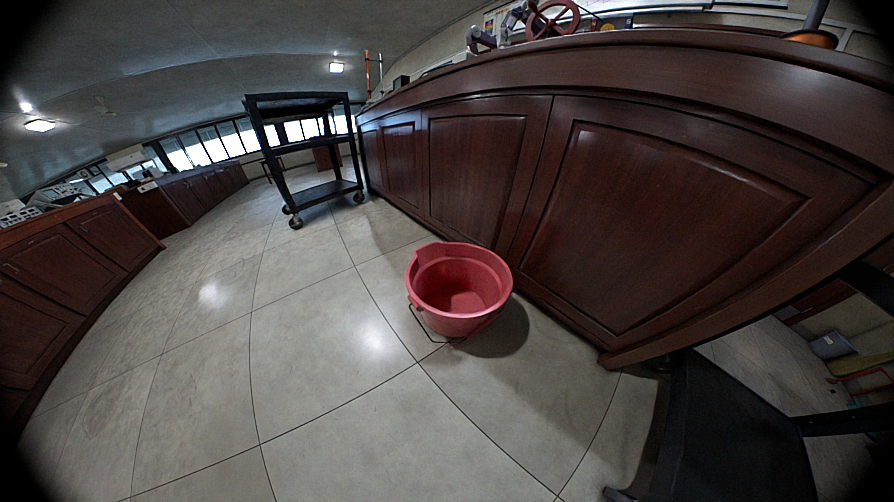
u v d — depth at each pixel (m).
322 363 0.404
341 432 0.251
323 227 1.086
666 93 0.100
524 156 0.385
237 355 0.331
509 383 0.403
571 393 0.351
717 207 0.118
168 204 0.801
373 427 0.279
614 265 0.320
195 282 0.520
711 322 0.141
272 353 0.383
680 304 0.204
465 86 0.357
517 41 1.037
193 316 0.370
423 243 0.967
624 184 0.239
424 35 1.587
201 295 0.470
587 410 0.297
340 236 0.997
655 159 0.173
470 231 0.714
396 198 1.183
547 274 0.502
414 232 1.056
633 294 0.296
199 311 0.401
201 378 0.214
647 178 0.199
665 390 0.269
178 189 0.933
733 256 0.110
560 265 0.451
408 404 0.346
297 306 0.562
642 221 0.238
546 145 0.327
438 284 0.681
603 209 0.297
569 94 0.221
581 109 0.224
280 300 0.569
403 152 0.822
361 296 0.650
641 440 0.176
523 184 0.432
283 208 1.207
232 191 2.360
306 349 0.430
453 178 0.637
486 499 0.141
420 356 0.475
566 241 0.407
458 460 0.225
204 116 1.547
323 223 1.134
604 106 0.191
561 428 0.270
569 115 0.249
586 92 0.196
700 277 0.164
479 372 0.436
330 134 1.227
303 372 0.364
